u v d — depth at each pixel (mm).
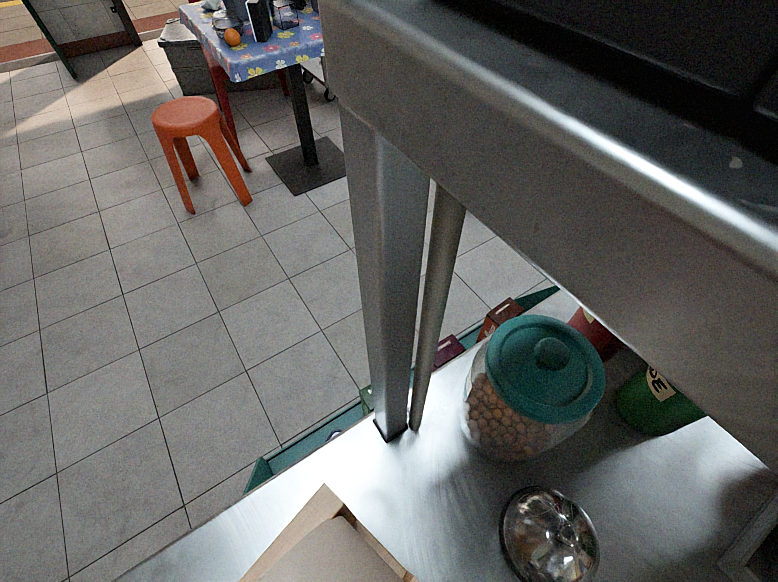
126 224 1909
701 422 401
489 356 302
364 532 293
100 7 2984
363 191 137
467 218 1916
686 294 51
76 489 1192
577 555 294
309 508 219
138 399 1366
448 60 71
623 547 337
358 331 1527
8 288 1674
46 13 2847
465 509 355
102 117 2526
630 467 376
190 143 2335
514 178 68
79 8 2924
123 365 1446
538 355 282
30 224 1915
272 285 1670
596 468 375
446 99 74
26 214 1962
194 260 1762
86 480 1208
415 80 80
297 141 2339
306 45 1404
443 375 435
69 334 1529
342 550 185
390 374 258
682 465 376
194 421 1317
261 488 367
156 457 1247
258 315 1577
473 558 333
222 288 1663
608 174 53
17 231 1885
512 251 1780
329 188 2066
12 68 2974
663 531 343
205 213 1954
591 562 297
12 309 1605
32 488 1195
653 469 374
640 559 331
